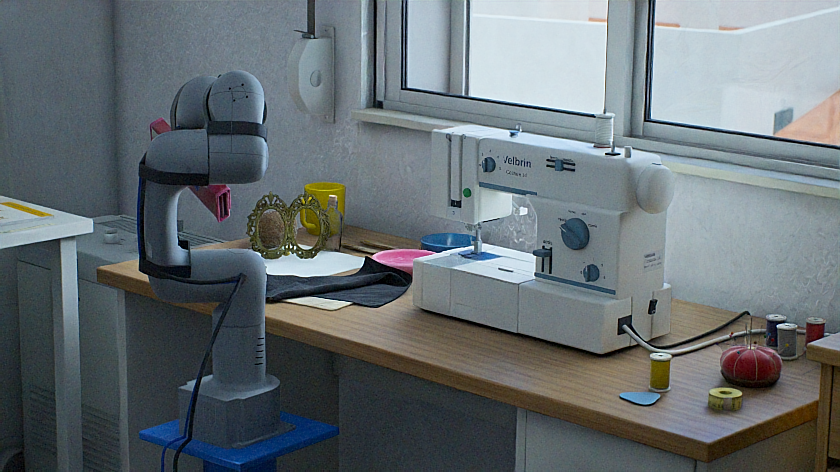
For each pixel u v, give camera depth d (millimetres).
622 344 2610
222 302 2640
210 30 3723
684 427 2282
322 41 3441
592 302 2575
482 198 2771
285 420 2747
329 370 3502
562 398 2395
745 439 2284
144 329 3147
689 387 2451
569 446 2423
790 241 2800
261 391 2644
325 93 3469
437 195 2812
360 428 3579
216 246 3266
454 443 3397
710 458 2230
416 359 2570
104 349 3380
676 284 2969
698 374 2512
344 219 3520
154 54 3868
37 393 3568
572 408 2371
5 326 3773
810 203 2764
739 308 2887
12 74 3787
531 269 2759
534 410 2420
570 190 2624
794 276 2804
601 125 2645
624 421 2312
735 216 2866
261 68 3627
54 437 3549
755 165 2860
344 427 3613
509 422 3193
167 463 3236
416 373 2572
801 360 2587
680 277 2961
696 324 2775
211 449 2612
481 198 2770
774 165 2835
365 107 3446
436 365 2543
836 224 2737
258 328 2643
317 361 3474
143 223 2548
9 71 3780
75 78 3906
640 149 3012
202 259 2610
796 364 2567
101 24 3933
